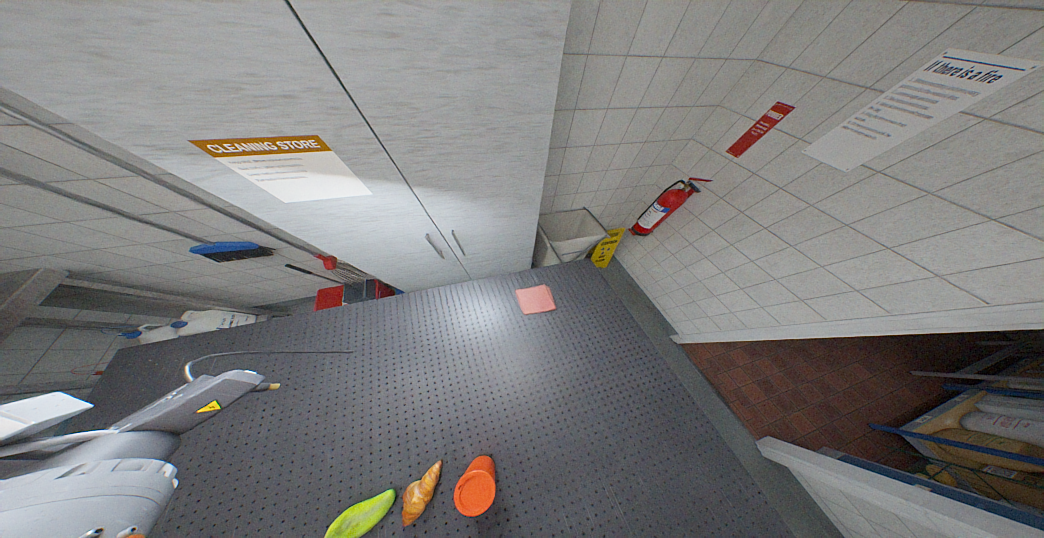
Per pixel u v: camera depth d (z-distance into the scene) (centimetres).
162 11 22.2
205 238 84.8
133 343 116.2
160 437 15.8
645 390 65.8
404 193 51.5
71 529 10.0
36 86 24.6
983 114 45.9
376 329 71.6
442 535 46.5
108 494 11.5
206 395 17.7
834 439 129.1
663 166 114.3
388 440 55.1
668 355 152.7
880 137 57.3
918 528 76.0
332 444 54.0
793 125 70.7
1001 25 42.0
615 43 59.0
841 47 58.2
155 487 13.0
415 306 77.3
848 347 165.1
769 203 83.0
